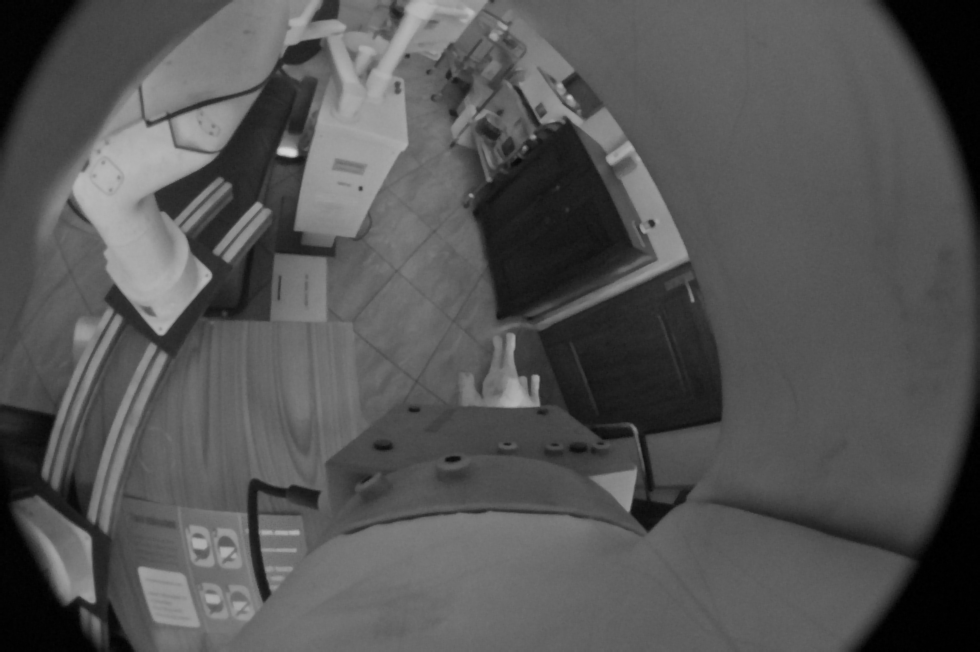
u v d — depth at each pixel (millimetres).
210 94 81
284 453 368
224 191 389
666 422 1374
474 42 2704
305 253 1203
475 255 1883
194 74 61
